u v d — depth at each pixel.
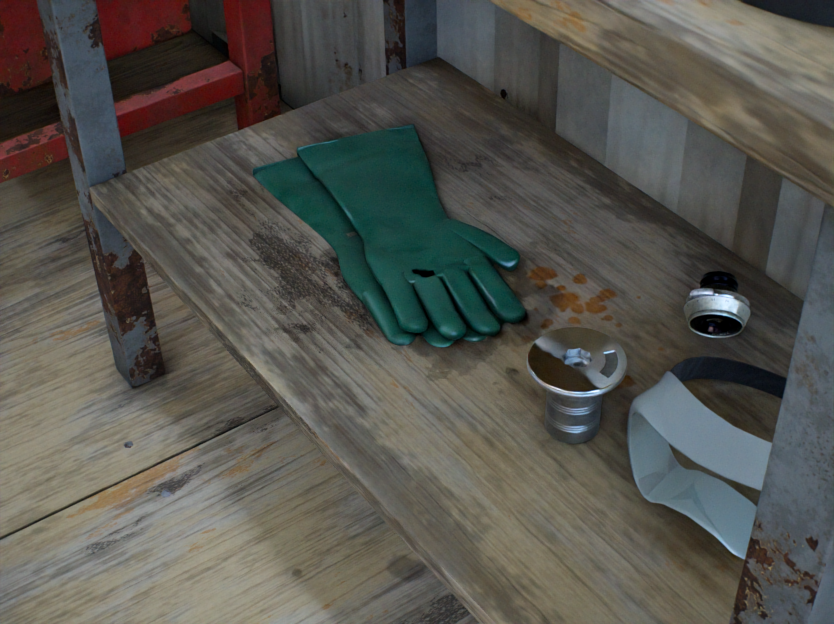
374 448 0.927
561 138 1.225
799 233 1.057
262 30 1.453
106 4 1.433
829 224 0.436
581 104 1.234
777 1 0.440
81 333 1.424
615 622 0.807
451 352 1.001
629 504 0.881
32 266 1.518
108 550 1.191
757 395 0.957
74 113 1.136
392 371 0.987
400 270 1.054
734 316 0.971
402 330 1.017
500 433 0.935
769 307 1.033
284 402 0.970
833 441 0.478
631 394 0.962
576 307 1.038
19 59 1.406
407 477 0.905
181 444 1.292
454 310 1.027
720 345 1.000
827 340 0.460
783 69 0.413
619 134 1.213
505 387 0.971
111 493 1.244
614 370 0.888
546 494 0.890
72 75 1.114
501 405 0.956
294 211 1.144
